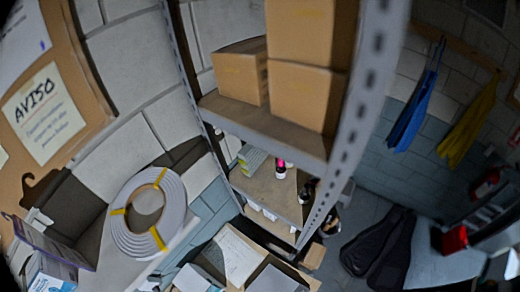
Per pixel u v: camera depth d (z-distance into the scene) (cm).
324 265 123.7
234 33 43.7
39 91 8.6
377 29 10.0
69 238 16.8
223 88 40.5
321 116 27.3
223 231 79.7
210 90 46.1
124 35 20.3
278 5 19.4
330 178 25.8
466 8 27.4
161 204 28.8
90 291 11.4
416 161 113.7
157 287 43.0
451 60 55.3
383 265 103.8
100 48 17.4
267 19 21.8
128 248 20.1
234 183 64.5
